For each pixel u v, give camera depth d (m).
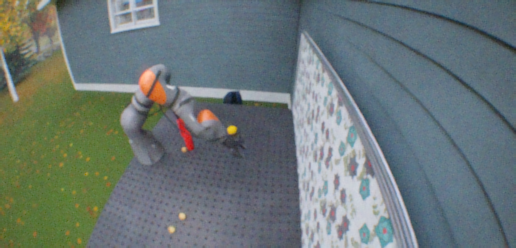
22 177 0.949
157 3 2.461
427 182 0.270
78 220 1.088
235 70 3.181
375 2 0.513
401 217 0.204
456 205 0.170
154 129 1.457
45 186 1.156
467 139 0.181
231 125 1.588
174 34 2.806
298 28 2.630
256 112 1.770
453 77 0.225
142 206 0.861
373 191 0.316
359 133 0.390
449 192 0.198
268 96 3.443
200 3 2.503
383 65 0.488
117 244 0.606
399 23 0.391
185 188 1.033
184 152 1.284
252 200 1.017
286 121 1.680
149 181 1.024
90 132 2.326
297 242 0.803
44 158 1.514
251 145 1.406
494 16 0.097
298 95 1.521
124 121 0.919
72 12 2.271
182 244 0.730
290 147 1.410
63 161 1.655
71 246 0.780
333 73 0.646
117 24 2.678
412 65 0.355
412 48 0.353
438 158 0.250
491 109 0.134
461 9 0.170
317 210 0.666
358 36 0.669
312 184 0.808
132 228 0.723
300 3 2.454
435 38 0.263
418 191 0.288
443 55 0.244
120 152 2.122
